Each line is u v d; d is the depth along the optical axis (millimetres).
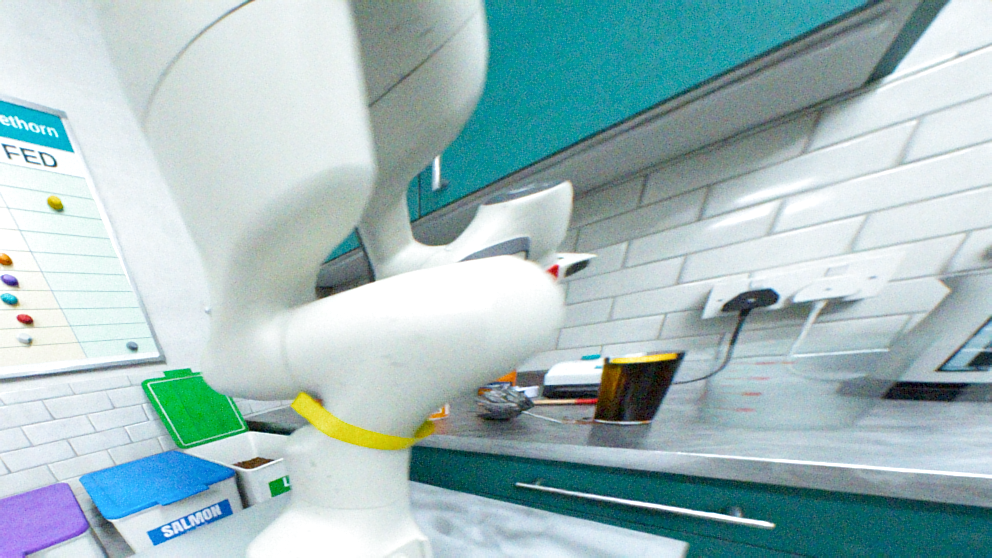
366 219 362
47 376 707
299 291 221
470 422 577
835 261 479
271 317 209
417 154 253
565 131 442
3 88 565
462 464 562
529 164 482
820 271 470
